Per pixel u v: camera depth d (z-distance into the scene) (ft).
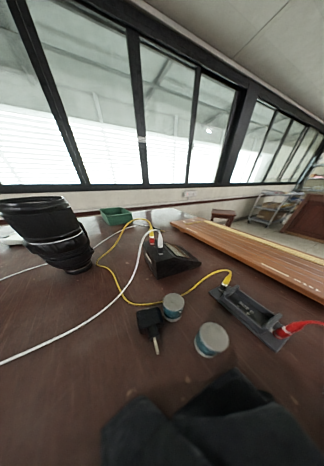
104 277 0.978
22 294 0.829
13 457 0.349
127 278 0.971
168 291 0.864
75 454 0.354
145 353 0.558
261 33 3.217
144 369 0.512
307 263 1.034
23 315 0.704
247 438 0.316
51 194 3.668
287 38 3.372
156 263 0.820
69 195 3.884
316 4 2.783
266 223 8.279
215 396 0.436
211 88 5.165
